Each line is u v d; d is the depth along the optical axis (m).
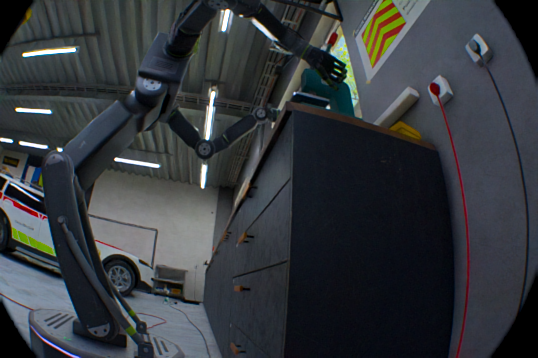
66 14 2.645
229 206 8.544
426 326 0.529
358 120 0.750
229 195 8.689
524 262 0.356
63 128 5.835
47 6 2.343
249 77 4.369
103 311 0.494
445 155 0.756
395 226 0.624
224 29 2.941
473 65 0.600
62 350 0.332
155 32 3.413
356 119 0.750
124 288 3.988
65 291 2.279
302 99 0.772
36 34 2.736
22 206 2.922
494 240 0.490
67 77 4.070
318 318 0.491
